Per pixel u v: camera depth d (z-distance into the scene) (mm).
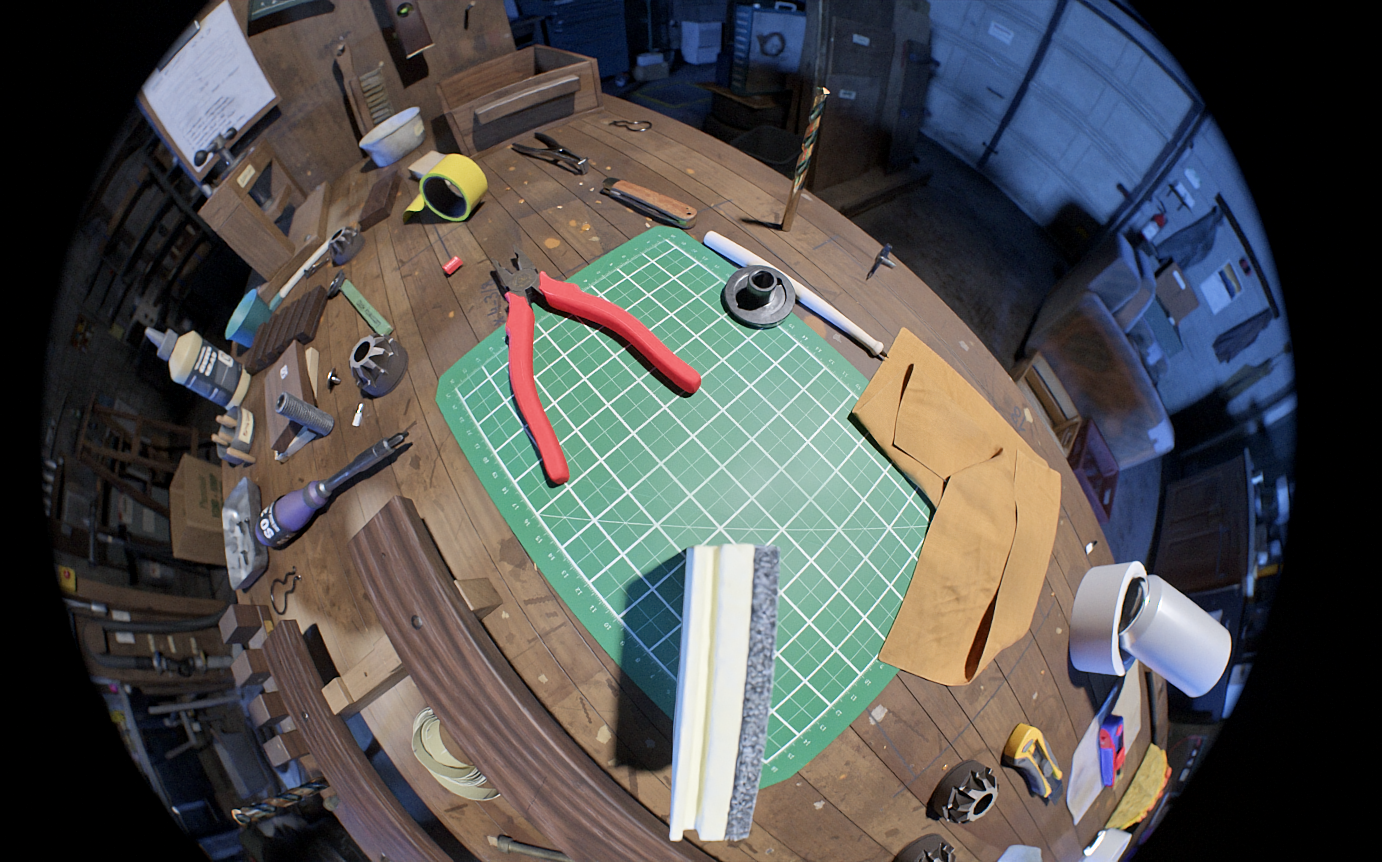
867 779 133
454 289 263
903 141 1436
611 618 177
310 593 175
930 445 200
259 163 205
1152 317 630
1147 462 981
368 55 261
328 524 195
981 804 90
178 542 511
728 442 209
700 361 227
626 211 286
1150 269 432
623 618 177
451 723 114
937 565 174
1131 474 974
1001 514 171
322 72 220
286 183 288
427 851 79
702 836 68
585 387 223
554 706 160
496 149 352
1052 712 121
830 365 225
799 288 237
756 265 238
